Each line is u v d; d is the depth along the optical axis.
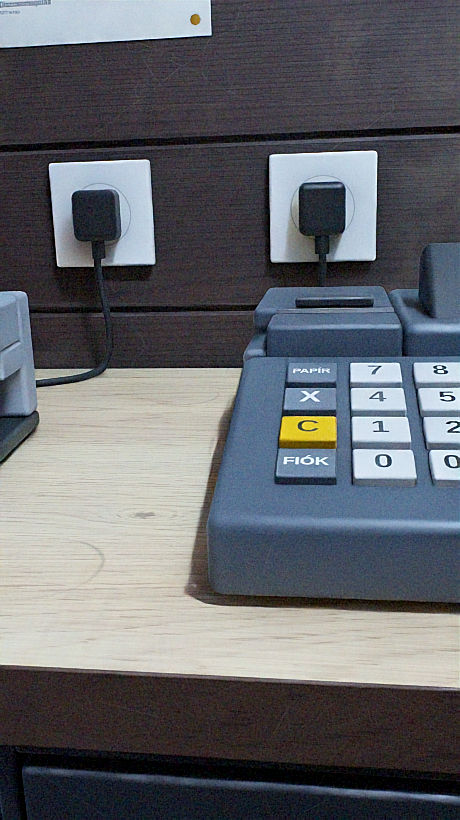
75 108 0.648
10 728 0.266
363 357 0.391
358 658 0.259
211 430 0.509
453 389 0.349
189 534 0.356
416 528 0.276
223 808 0.264
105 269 0.680
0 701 0.264
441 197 0.629
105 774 0.268
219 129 0.638
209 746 0.258
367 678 0.248
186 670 0.256
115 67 0.636
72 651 0.268
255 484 0.302
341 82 0.617
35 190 0.670
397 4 0.598
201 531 0.359
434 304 0.403
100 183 0.652
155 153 0.649
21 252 0.686
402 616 0.283
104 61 0.636
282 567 0.285
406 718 0.246
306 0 0.605
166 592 0.305
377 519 0.279
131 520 0.373
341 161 0.623
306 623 0.280
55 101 0.649
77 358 0.704
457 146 0.618
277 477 0.300
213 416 0.540
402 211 0.636
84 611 0.293
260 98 0.628
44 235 0.679
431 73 0.607
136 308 0.688
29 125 0.657
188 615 0.288
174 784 0.265
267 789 0.260
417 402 0.349
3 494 0.411
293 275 0.660
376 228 0.642
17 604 0.300
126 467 0.446
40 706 0.262
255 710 0.252
